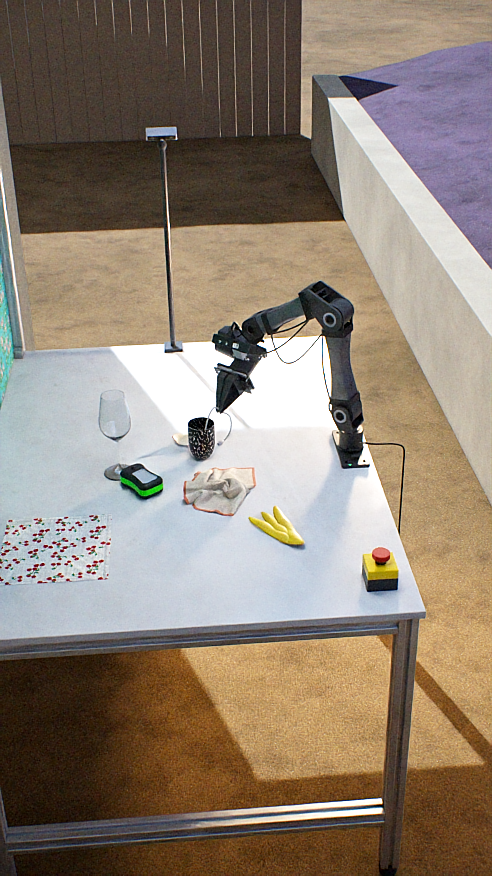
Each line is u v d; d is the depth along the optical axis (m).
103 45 8.750
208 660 3.339
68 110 8.987
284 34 8.827
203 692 3.214
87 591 2.276
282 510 2.538
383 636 3.426
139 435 2.870
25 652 2.179
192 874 2.649
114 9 8.619
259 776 2.922
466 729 3.063
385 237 5.800
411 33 13.918
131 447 2.814
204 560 2.367
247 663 3.324
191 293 6.049
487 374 4.014
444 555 3.806
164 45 8.790
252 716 3.123
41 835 2.473
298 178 8.061
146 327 5.636
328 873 2.645
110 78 8.885
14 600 2.253
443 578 3.688
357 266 6.386
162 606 2.227
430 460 4.387
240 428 2.895
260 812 2.521
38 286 6.183
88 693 3.218
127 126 9.095
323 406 2.999
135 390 3.106
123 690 3.227
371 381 5.033
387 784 2.465
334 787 2.884
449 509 4.065
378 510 2.531
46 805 2.846
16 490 2.636
